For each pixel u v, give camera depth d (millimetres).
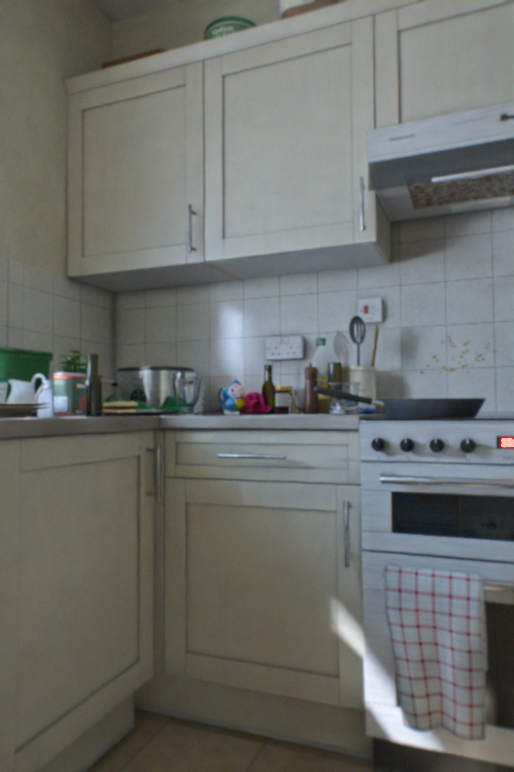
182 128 2060
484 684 1266
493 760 1315
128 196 2135
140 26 2497
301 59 1902
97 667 1447
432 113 1739
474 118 1540
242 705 1661
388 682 1406
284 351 2152
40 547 1271
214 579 1647
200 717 1709
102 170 2183
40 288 2076
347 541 1458
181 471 1691
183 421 1670
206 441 1665
